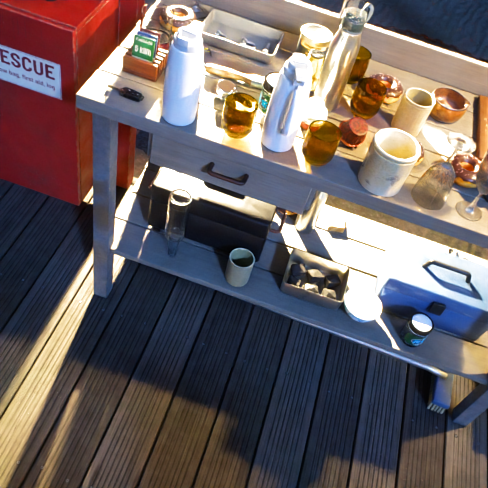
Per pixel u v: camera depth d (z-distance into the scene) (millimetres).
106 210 1698
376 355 2099
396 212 1362
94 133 1496
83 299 2016
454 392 2062
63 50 1607
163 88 1331
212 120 1410
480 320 1808
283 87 1256
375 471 1824
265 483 1735
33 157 1949
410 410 1984
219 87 1446
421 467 1861
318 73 1535
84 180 2027
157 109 1397
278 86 1267
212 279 1848
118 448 1719
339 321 1838
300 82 1225
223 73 1511
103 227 1758
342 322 1838
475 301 1797
